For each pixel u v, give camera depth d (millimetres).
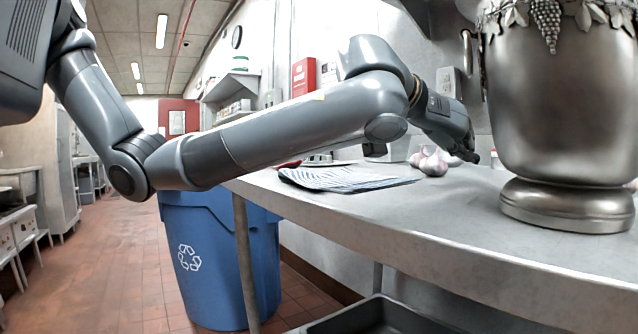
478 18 212
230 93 2865
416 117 339
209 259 1103
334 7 1317
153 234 2586
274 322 1298
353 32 1221
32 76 156
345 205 285
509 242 155
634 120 110
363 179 457
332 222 277
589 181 146
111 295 1308
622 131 116
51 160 1799
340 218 266
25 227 1156
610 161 127
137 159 294
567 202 158
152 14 2713
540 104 158
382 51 262
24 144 1579
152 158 297
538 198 181
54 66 225
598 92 120
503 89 191
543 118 159
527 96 167
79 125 268
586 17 111
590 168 139
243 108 2161
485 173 561
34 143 1657
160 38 3392
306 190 381
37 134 1670
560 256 121
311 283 1753
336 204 291
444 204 277
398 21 992
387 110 238
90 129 271
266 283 1271
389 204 286
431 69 906
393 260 211
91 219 2917
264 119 267
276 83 1952
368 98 235
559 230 163
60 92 242
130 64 4422
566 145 148
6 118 135
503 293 135
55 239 2016
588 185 153
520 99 174
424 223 212
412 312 838
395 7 932
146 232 2630
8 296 863
